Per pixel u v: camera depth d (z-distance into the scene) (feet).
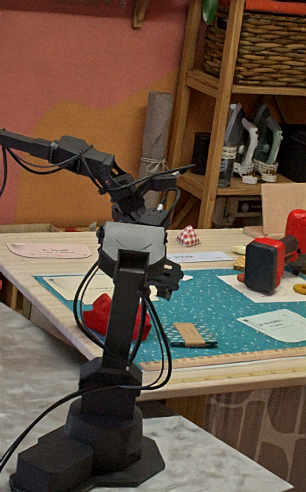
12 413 6.774
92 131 14.495
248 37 13.804
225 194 14.287
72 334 7.598
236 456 6.631
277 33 13.968
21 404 6.903
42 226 14.296
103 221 14.981
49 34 13.821
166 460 6.474
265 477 6.436
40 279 8.482
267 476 6.451
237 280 9.058
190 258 9.425
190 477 6.323
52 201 14.550
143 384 6.963
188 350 7.562
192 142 15.218
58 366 7.501
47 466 5.864
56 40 13.886
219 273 9.166
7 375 7.266
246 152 15.225
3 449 6.345
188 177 14.612
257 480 6.391
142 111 14.730
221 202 14.759
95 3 13.965
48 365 7.495
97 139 14.563
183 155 15.219
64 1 13.775
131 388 6.108
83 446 6.120
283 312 8.481
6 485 5.983
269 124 15.041
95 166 7.190
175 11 14.492
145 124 14.810
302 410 7.936
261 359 7.566
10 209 14.319
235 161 14.961
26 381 7.219
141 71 14.542
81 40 14.035
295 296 8.874
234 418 7.608
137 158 14.915
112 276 5.673
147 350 7.470
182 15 14.555
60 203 14.611
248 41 13.839
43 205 14.510
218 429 7.615
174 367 7.245
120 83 14.461
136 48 14.408
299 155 15.004
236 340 7.843
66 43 13.957
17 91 13.865
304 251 9.211
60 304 8.056
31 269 8.671
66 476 5.890
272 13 13.929
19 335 7.906
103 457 6.194
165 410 7.086
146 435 6.733
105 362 6.084
